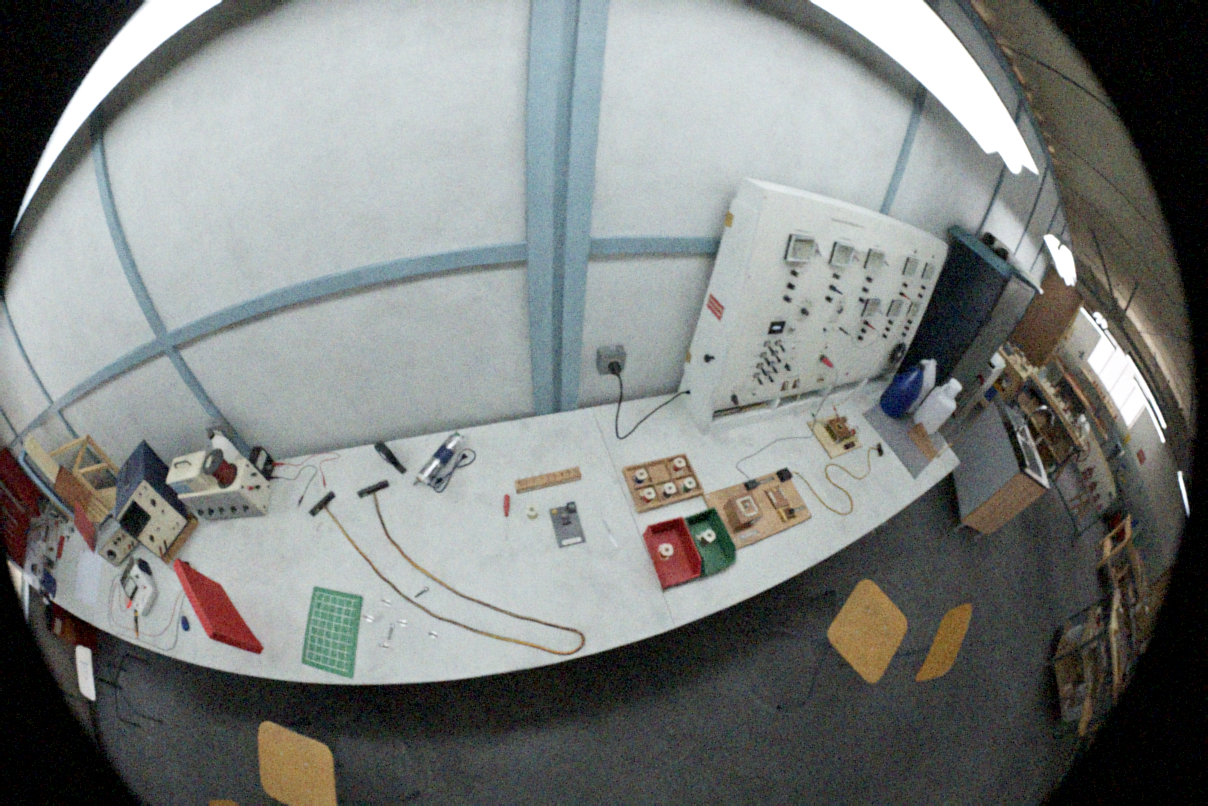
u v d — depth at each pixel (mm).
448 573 869
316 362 857
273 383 843
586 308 1022
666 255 954
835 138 735
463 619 791
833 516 1046
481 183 680
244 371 770
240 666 530
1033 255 1527
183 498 677
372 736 1031
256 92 316
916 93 577
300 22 249
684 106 639
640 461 1161
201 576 582
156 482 621
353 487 999
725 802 929
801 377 1212
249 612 652
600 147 686
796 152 766
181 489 658
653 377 1330
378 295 793
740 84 603
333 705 1083
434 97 504
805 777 956
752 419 1279
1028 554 1606
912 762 811
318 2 233
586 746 1163
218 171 389
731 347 1013
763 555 957
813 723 1169
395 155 568
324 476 1008
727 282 931
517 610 825
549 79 520
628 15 450
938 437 1325
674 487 1055
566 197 740
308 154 482
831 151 770
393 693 1212
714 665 1442
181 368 631
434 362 1003
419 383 1041
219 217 463
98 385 448
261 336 727
